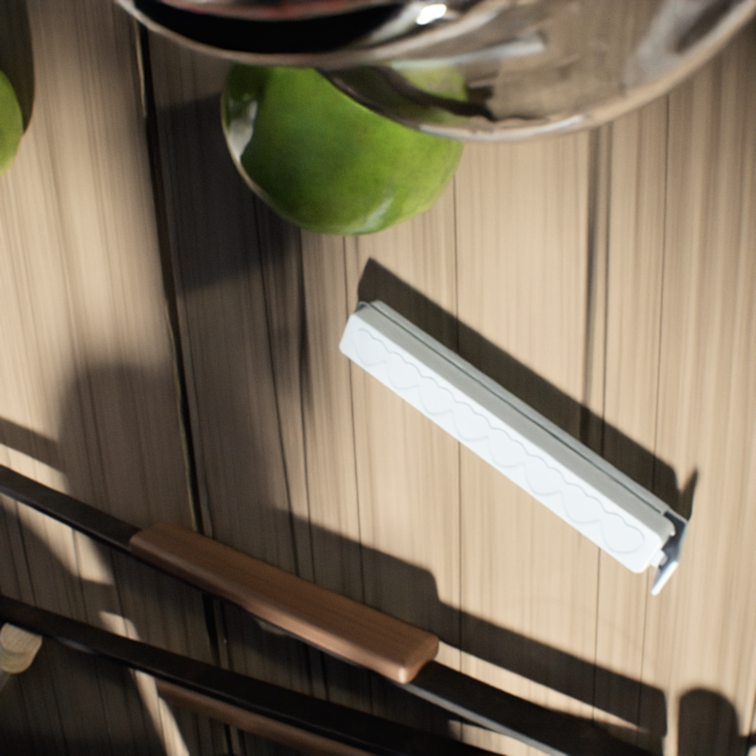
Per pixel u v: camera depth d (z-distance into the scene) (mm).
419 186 198
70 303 354
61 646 441
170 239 307
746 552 212
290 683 334
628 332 215
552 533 244
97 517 361
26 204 354
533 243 224
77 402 370
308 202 194
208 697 333
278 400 296
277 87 181
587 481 219
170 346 322
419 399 243
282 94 181
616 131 203
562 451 226
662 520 215
